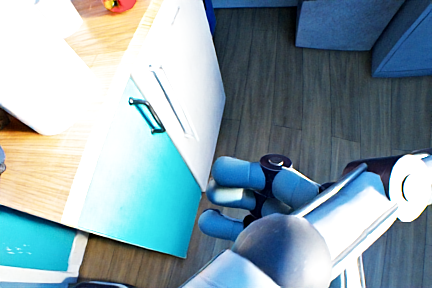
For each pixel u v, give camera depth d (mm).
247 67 1308
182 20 593
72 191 350
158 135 624
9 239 908
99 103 371
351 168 60
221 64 1367
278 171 97
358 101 1058
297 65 1212
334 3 944
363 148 1010
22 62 251
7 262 911
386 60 957
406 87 992
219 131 1274
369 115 1026
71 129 377
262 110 1224
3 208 859
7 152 424
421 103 957
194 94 794
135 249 1276
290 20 1290
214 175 113
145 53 473
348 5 937
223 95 1192
